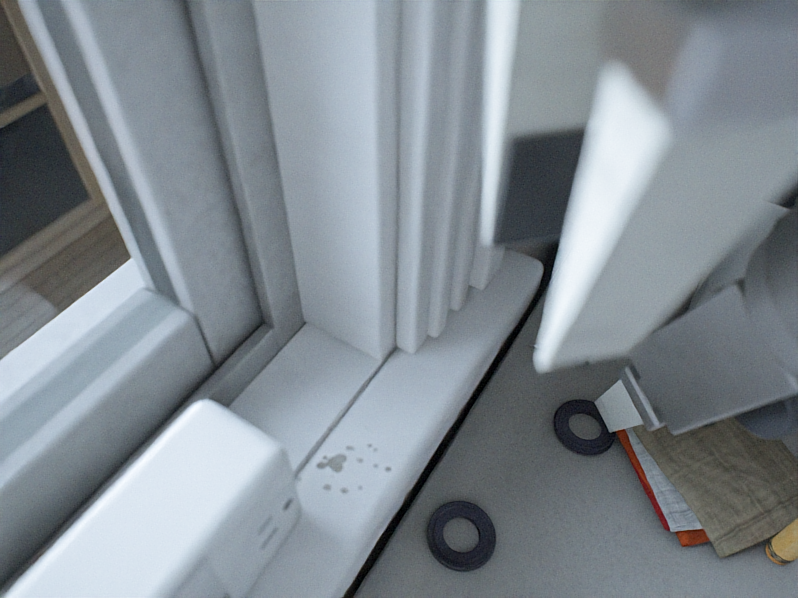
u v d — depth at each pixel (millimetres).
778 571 397
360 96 214
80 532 204
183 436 227
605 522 417
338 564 260
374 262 272
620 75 73
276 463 223
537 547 405
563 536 410
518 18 114
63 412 240
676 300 117
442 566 397
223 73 213
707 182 85
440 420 307
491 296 359
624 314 117
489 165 144
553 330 122
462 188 281
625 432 450
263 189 260
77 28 182
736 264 434
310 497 278
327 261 292
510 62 120
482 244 334
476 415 470
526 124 132
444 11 198
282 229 285
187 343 277
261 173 255
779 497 412
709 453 432
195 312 275
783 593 388
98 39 181
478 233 331
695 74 62
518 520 417
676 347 282
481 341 337
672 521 403
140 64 196
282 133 249
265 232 275
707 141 77
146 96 203
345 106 221
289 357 329
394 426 302
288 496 240
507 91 125
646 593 387
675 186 84
